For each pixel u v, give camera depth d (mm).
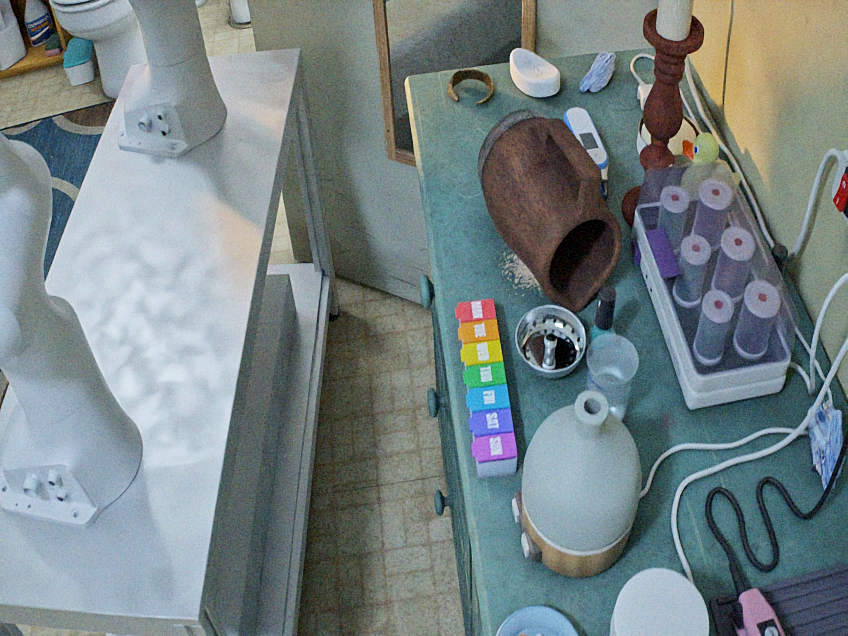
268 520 1594
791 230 966
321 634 1612
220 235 1333
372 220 1982
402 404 1929
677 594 638
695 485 800
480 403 848
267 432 1609
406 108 1714
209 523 1023
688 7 831
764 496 785
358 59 1700
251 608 1442
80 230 1372
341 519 1763
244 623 1391
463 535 1237
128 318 1241
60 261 1331
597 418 667
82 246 1348
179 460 1081
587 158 850
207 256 1306
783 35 920
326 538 1739
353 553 1714
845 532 750
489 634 731
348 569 1693
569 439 694
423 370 1983
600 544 707
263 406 1632
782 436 823
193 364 1177
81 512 1030
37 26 2958
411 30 1586
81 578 984
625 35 1387
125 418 1073
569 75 1217
